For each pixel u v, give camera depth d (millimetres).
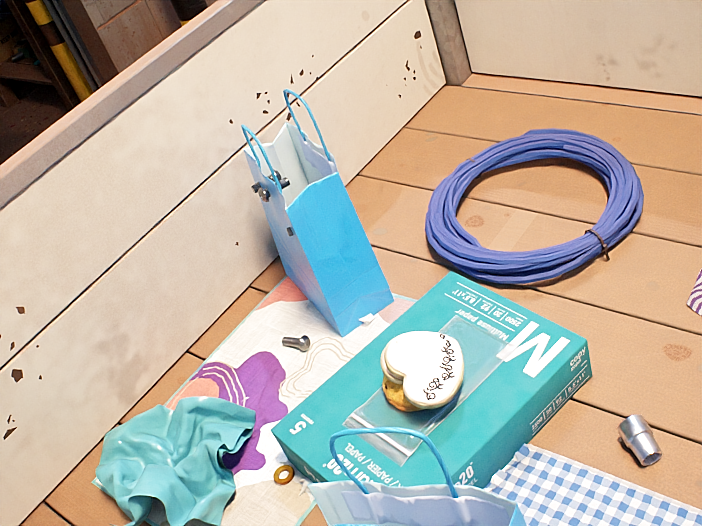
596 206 1132
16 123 4168
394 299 1115
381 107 1371
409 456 841
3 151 3950
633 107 1278
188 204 1104
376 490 643
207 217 1135
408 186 1302
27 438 989
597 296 1008
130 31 3098
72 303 1003
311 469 879
